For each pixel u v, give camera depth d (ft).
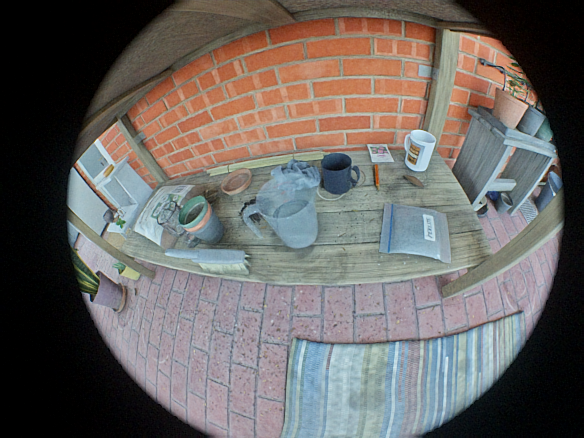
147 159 2.123
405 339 1.342
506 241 1.631
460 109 1.529
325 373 1.242
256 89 1.622
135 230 1.729
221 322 1.682
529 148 0.879
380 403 0.933
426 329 1.346
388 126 1.933
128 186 2.017
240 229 1.566
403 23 0.929
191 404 0.888
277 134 2.117
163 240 1.488
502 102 0.880
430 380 0.955
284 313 1.725
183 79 1.364
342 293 1.791
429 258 1.131
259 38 1.154
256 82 1.555
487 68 0.959
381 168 1.812
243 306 1.810
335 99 1.726
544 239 0.383
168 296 1.908
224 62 1.320
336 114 1.886
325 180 1.598
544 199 1.449
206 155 2.355
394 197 1.542
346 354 1.345
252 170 2.129
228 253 1.192
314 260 1.286
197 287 1.998
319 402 1.033
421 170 1.664
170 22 0.260
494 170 1.251
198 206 1.421
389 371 1.145
